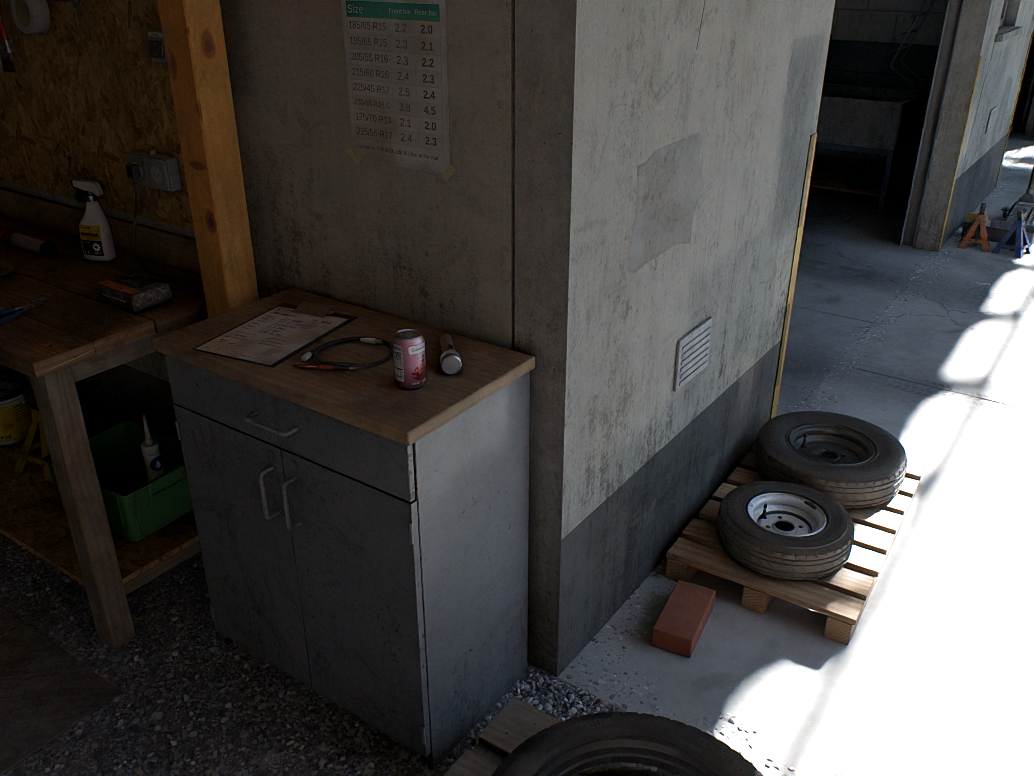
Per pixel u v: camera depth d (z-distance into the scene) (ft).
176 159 8.164
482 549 6.743
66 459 7.283
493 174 6.300
